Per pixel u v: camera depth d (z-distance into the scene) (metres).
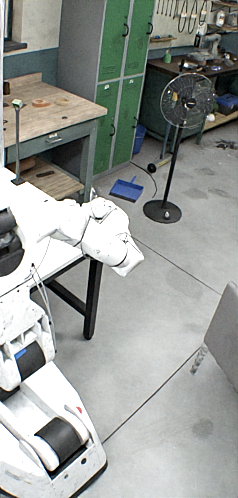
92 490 1.715
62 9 2.851
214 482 1.794
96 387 2.146
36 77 3.061
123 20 2.814
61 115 2.627
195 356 2.374
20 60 2.879
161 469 1.830
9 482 1.497
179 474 1.817
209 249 3.143
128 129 3.624
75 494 1.614
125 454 1.874
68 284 2.692
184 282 2.836
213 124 4.605
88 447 1.634
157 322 2.540
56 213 1.152
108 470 1.801
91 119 2.784
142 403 2.103
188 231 3.283
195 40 3.934
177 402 2.128
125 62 3.105
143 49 3.169
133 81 3.307
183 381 2.234
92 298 2.136
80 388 2.129
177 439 1.962
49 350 1.331
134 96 3.429
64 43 3.006
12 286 1.115
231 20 4.525
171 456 1.887
